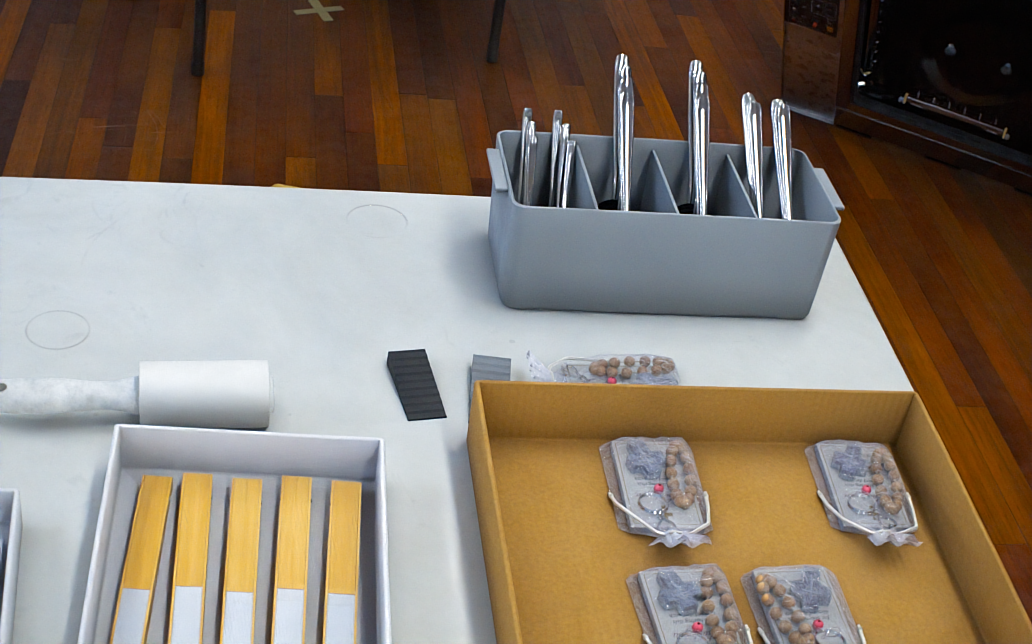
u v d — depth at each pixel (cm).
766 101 349.6
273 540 109.2
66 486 111.4
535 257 134.0
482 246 145.3
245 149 301.7
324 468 114.8
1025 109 327.8
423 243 144.5
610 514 116.2
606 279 136.3
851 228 307.2
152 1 352.6
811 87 336.4
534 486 117.8
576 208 131.6
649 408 122.0
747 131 144.4
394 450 119.8
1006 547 232.8
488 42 355.5
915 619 110.7
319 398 123.8
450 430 122.7
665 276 136.9
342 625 101.8
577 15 374.9
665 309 139.2
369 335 131.6
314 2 362.0
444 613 106.3
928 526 119.5
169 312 130.6
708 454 123.6
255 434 112.4
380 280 138.6
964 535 114.2
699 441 124.6
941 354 274.4
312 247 141.5
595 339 135.4
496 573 105.4
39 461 113.1
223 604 101.7
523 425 121.4
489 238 144.9
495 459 119.8
